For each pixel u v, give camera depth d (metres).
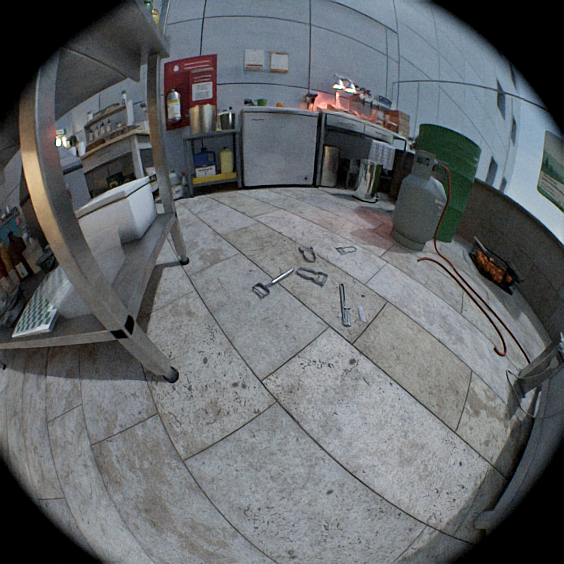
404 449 0.252
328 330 0.516
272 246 0.843
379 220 1.204
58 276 0.296
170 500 0.164
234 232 0.949
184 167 1.747
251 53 0.894
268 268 0.721
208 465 0.249
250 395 0.379
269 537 0.128
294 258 0.775
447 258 0.888
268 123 1.229
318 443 0.298
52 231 0.092
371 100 1.314
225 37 0.644
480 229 1.049
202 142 1.622
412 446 0.251
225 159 1.439
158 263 0.748
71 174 0.437
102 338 0.219
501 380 0.280
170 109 1.089
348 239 0.928
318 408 0.357
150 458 0.229
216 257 0.775
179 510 0.150
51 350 0.335
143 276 0.321
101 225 0.350
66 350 0.363
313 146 1.469
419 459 0.220
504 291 0.667
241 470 0.250
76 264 0.131
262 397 0.377
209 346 0.469
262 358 0.451
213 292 0.619
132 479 0.171
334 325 0.529
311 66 1.111
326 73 1.203
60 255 0.113
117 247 0.408
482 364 0.358
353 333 0.507
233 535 0.126
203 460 0.256
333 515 0.164
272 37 0.742
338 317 0.551
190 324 0.518
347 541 0.102
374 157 1.590
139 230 0.421
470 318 0.521
